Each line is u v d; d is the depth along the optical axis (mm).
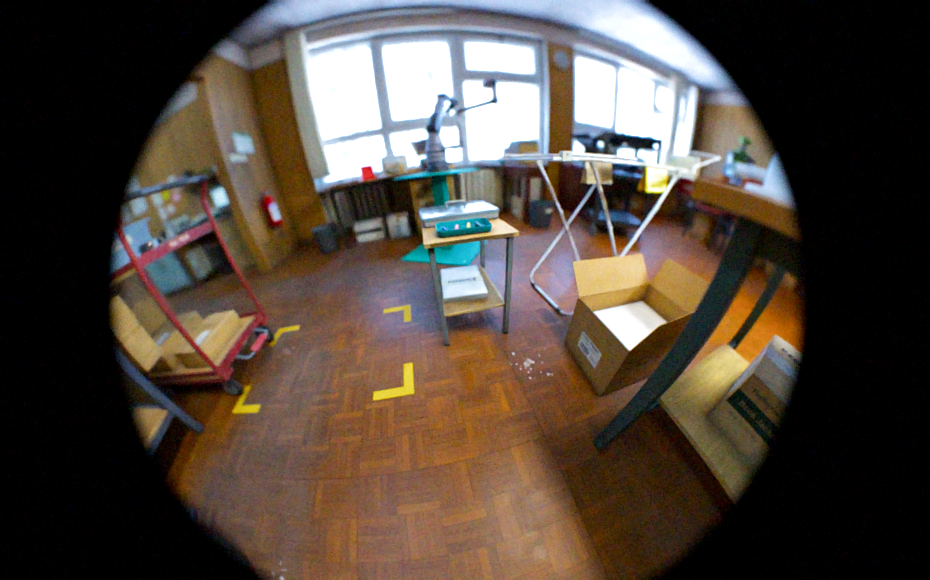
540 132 2737
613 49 1939
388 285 1529
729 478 225
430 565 341
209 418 637
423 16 1556
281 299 1511
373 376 874
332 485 507
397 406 752
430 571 328
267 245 2054
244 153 1611
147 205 1631
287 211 2502
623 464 486
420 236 2397
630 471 462
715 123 2385
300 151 2159
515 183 3036
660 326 435
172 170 1603
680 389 451
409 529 418
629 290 814
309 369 912
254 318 938
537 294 1282
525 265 1614
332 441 632
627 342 681
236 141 1458
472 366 887
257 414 694
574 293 1256
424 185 2084
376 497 489
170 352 630
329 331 1143
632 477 446
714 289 217
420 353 970
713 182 160
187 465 435
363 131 2321
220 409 686
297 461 558
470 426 673
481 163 2799
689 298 631
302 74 1587
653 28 1240
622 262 818
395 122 2334
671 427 530
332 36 1478
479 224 769
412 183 2049
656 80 2308
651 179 827
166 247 460
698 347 253
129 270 327
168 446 465
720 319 223
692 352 262
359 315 1252
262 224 1978
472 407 732
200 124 1486
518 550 358
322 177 2334
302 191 2433
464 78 2180
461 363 905
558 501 446
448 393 788
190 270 2008
